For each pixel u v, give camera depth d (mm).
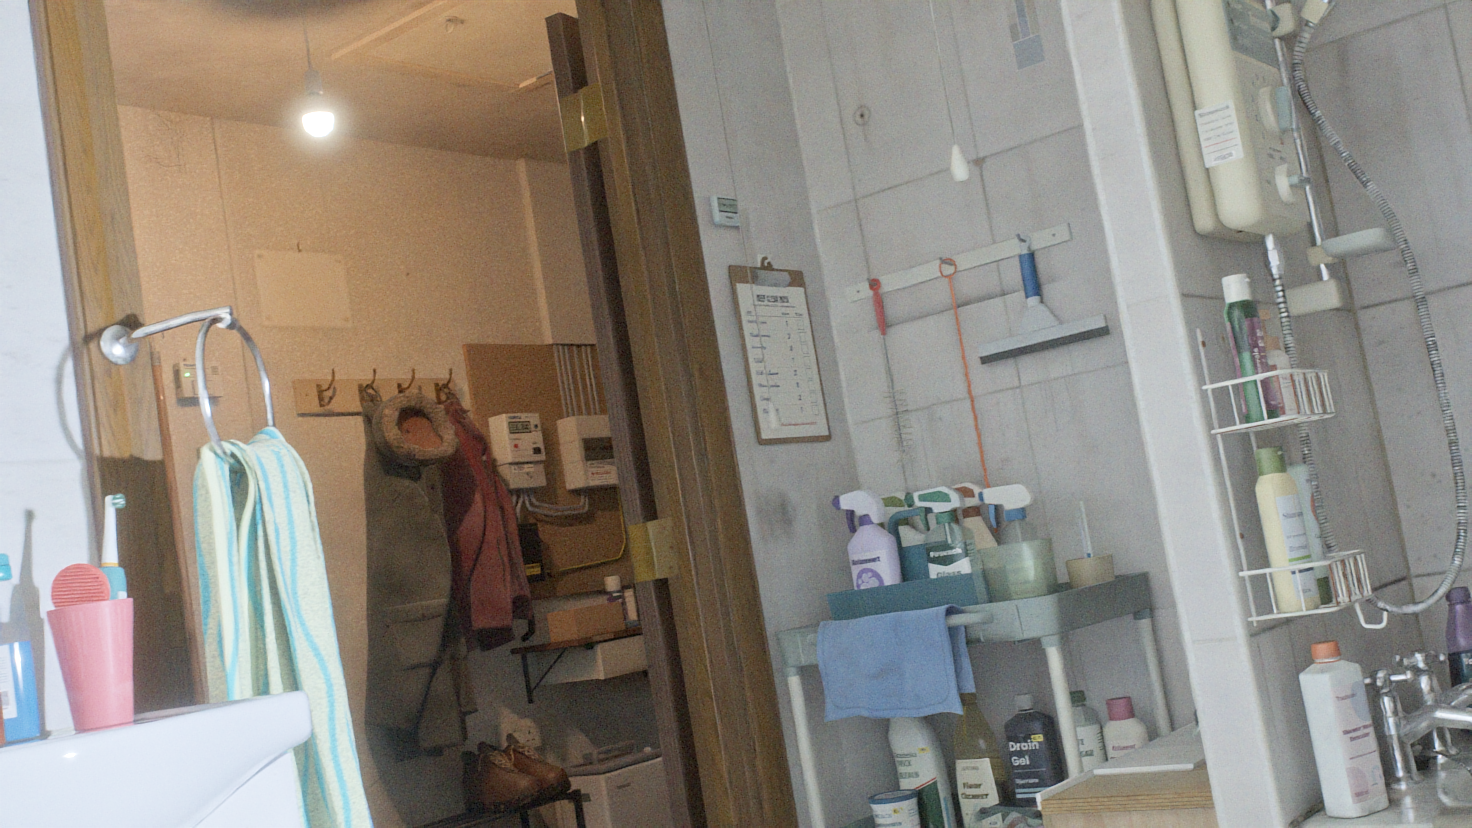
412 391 4318
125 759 1310
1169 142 2050
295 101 4258
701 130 2918
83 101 1925
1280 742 1951
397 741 4284
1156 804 2047
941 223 2978
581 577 5006
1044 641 2435
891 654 2525
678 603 2747
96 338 1875
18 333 1820
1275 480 1929
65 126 1897
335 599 4287
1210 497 1952
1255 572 1928
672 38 2903
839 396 3102
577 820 4472
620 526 5192
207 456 1767
